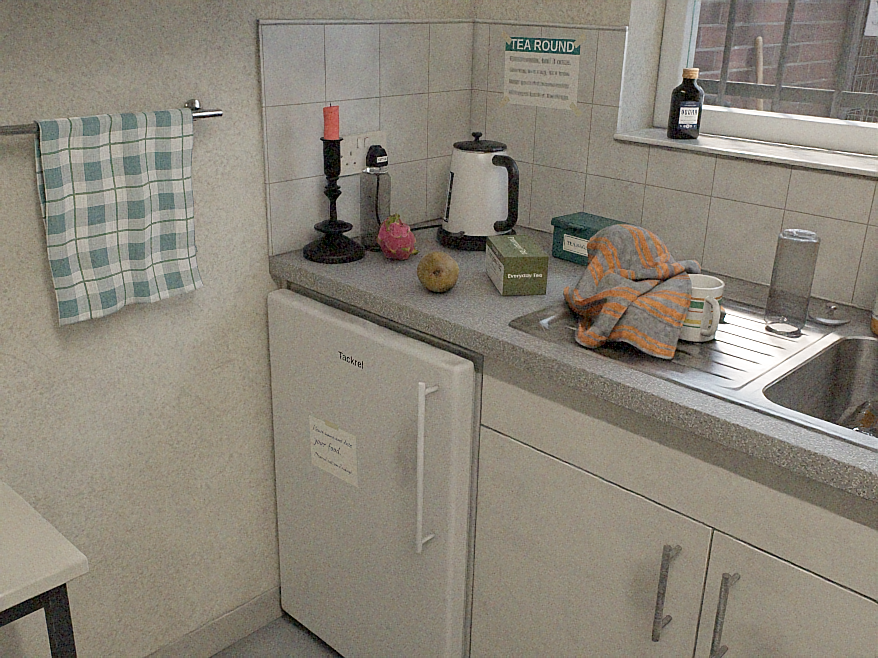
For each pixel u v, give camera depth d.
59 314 1.488
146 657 1.900
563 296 1.657
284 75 1.756
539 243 2.002
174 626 1.941
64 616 1.179
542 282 1.651
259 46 1.700
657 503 1.345
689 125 1.822
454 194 1.924
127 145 1.486
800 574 1.202
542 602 1.570
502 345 1.444
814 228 1.658
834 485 1.105
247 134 1.740
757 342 1.471
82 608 1.759
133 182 1.508
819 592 1.189
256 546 2.054
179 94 1.614
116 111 1.538
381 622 1.836
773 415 1.201
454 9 2.053
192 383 1.803
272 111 1.758
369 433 1.706
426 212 2.155
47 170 1.404
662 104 1.963
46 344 1.559
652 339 1.393
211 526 1.940
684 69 1.796
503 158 1.857
